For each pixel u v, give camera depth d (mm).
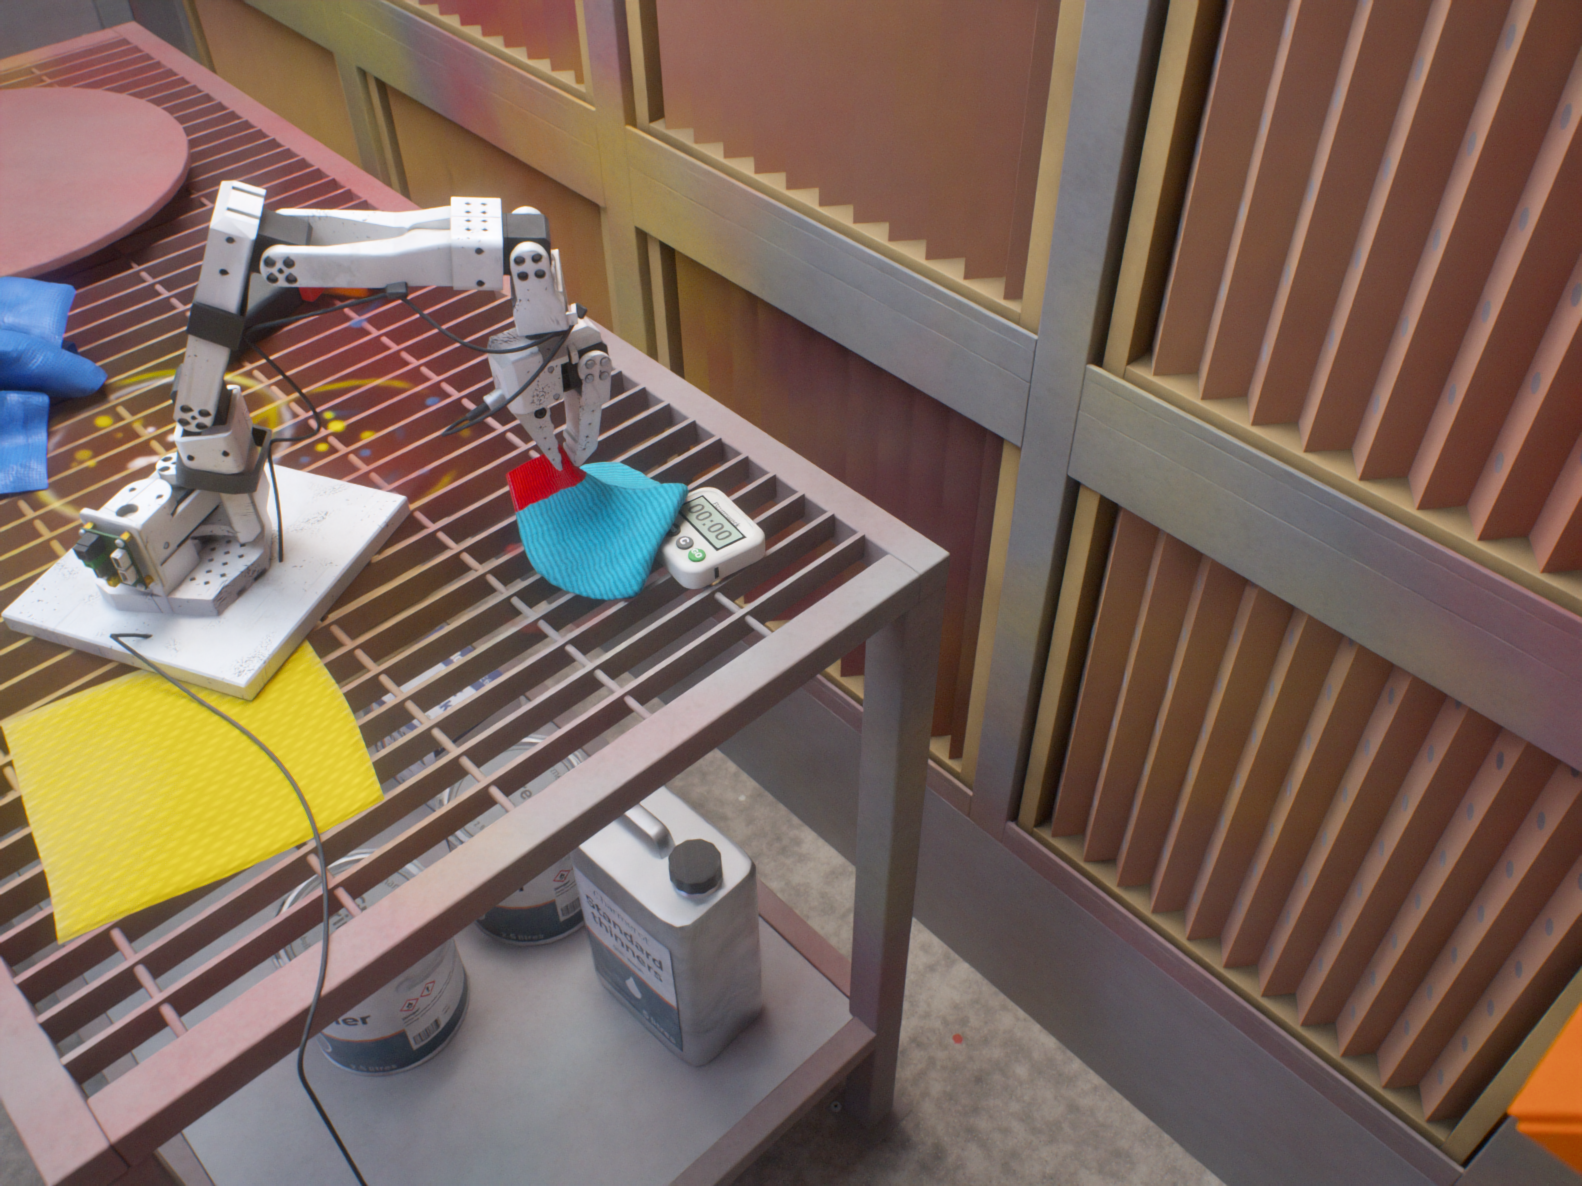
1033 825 1398
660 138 1284
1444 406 843
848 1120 1501
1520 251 748
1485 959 1042
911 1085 1533
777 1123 1269
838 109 1108
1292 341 893
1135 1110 1510
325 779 774
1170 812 1266
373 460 1014
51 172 1232
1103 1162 1468
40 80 1483
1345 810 1064
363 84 1691
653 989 1255
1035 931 1482
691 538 889
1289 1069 1259
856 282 1159
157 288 1165
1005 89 972
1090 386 1016
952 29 971
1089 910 1379
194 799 765
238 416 823
